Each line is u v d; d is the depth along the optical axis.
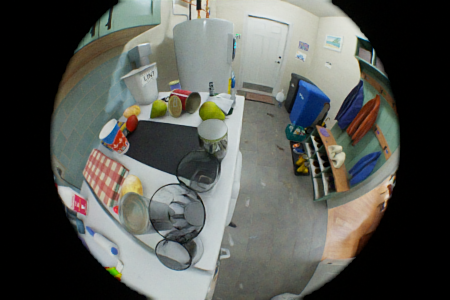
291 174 1.256
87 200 0.111
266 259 0.593
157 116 0.386
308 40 1.134
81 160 0.181
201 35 0.489
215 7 0.990
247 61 2.128
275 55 1.824
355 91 0.503
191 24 0.407
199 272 0.107
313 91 1.121
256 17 1.159
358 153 0.563
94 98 0.234
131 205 0.109
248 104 2.248
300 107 1.507
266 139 1.634
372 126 0.326
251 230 0.850
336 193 0.677
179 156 0.293
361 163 0.458
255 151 1.489
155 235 0.151
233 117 0.411
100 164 0.203
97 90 0.237
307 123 1.617
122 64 0.339
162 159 0.283
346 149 0.798
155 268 0.081
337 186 0.642
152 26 0.222
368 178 0.317
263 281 0.360
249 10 0.999
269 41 1.591
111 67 0.268
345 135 0.838
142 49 0.357
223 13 1.147
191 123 0.384
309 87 1.176
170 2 0.272
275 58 1.889
